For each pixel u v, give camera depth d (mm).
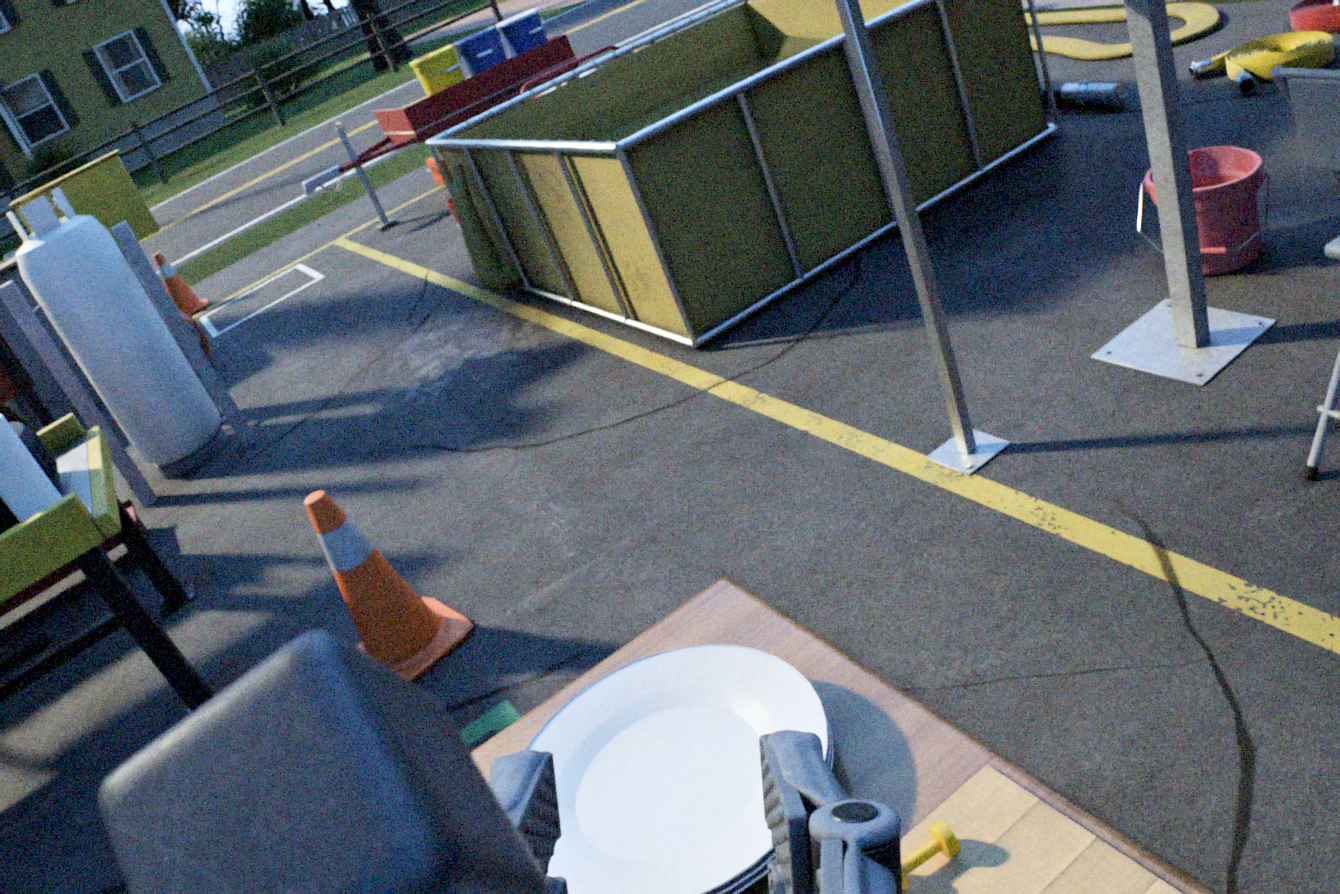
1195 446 2067
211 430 4139
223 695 77
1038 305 2804
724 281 3322
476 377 3830
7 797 2523
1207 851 1339
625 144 2977
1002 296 2922
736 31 5024
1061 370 2490
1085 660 1711
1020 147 3795
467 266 5198
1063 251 3029
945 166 3665
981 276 3077
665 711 848
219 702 76
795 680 804
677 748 808
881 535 2203
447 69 6440
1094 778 1510
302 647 77
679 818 747
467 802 80
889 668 1867
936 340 2189
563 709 869
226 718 75
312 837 70
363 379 4286
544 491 2898
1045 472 2180
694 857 704
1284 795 1361
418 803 71
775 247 3386
